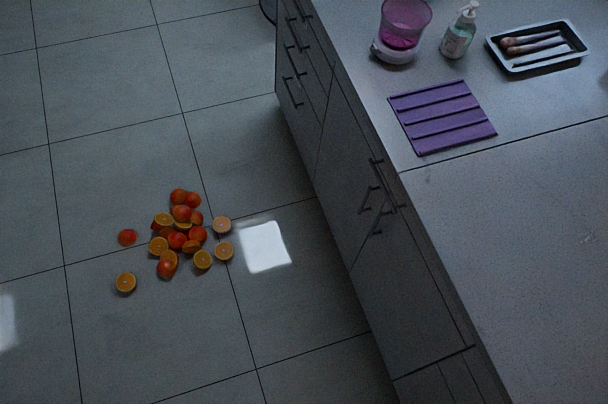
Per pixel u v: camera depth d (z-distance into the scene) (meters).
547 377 0.823
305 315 1.777
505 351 0.841
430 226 0.948
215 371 1.676
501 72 1.141
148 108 2.189
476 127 1.059
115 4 2.488
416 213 0.965
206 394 1.641
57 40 2.359
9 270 1.817
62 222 1.915
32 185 1.987
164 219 1.833
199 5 2.506
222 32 2.423
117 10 2.468
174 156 2.075
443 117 1.068
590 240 0.946
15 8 2.450
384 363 1.708
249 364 1.691
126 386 1.644
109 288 1.799
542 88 1.123
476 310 0.873
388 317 1.437
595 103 1.107
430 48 1.169
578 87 1.128
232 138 2.129
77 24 2.413
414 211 0.971
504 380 0.819
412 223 1.084
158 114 2.175
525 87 1.122
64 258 1.846
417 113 1.071
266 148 2.111
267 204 1.984
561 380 0.822
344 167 1.455
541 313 0.875
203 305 1.781
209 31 2.423
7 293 1.776
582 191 0.997
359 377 1.684
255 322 1.759
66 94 2.209
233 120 2.174
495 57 1.161
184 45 2.373
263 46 2.389
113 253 1.863
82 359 1.679
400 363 1.446
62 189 1.983
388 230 1.241
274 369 1.686
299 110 1.796
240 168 2.059
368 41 1.173
